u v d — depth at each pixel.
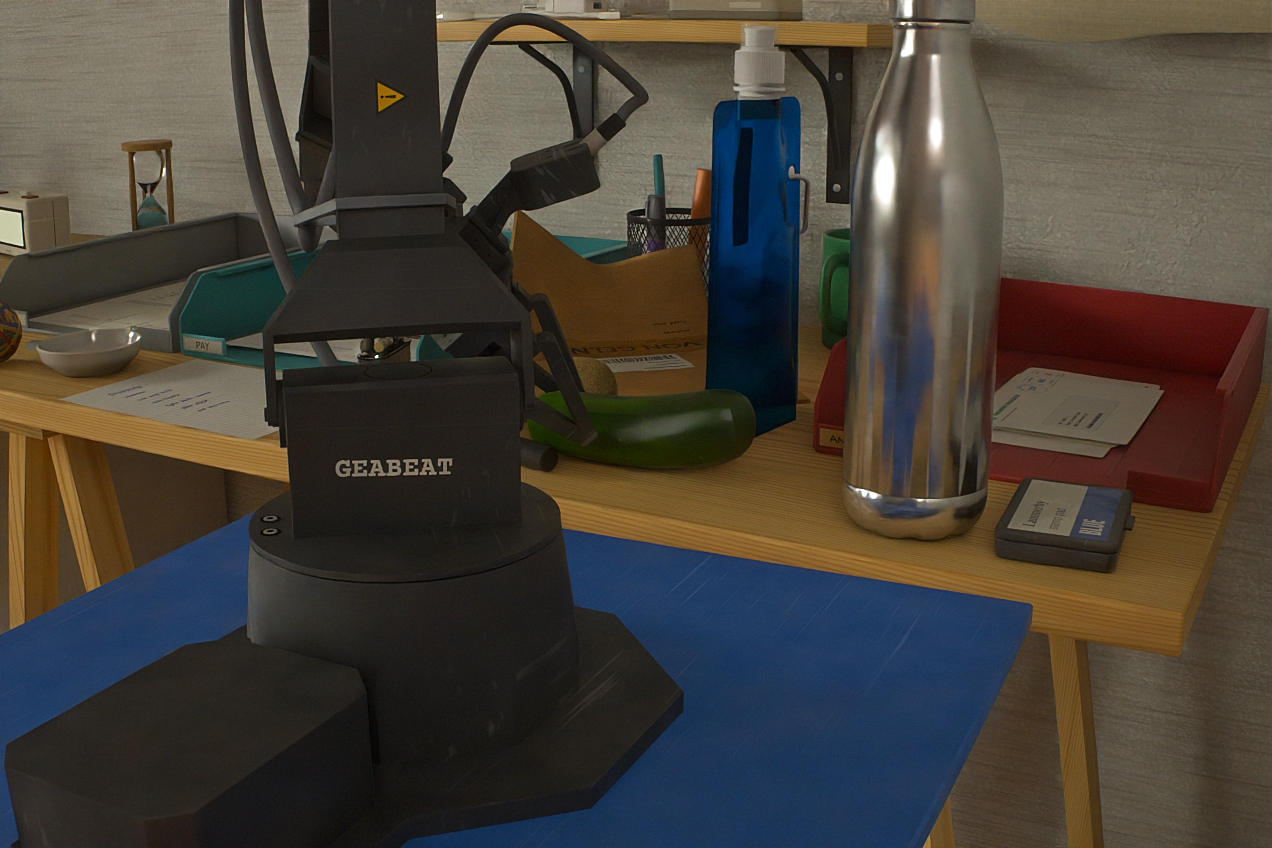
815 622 0.666
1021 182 1.193
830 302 1.140
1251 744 1.208
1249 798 1.220
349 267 0.526
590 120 1.376
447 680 0.518
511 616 0.525
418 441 0.539
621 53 1.347
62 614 0.666
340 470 0.535
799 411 1.013
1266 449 1.143
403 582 0.513
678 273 1.234
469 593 0.514
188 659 0.498
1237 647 1.195
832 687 0.601
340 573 0.506
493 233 0.836
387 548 0.529
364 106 0.527
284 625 0.521
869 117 0.727
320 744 0.456
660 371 1.108
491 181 1.455
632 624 0.665
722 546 0.784
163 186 1.690
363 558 0.519
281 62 1.552
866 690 0.598
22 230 1.544
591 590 0.704
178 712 0.459
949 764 0.535
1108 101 1.138
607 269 1.248
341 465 0.534
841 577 0.719
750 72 0.898
